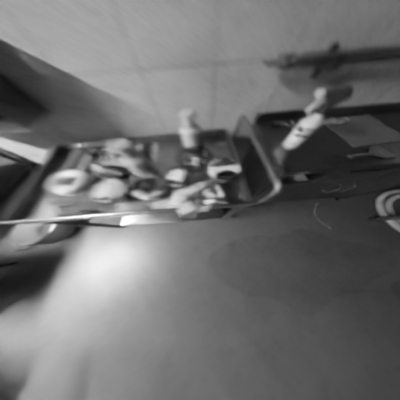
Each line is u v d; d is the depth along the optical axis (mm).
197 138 537
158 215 1141
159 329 862
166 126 672
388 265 995
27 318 920
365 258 1026
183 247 1126
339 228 1154
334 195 1058
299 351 786
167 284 991
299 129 458
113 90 493
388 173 648
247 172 1043
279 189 369
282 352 787
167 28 355
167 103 556
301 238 1124
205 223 1230
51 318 915
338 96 350
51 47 374
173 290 970
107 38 365
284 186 730
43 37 355
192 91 516
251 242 1124
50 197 566
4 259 1136
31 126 483
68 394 738
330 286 943
